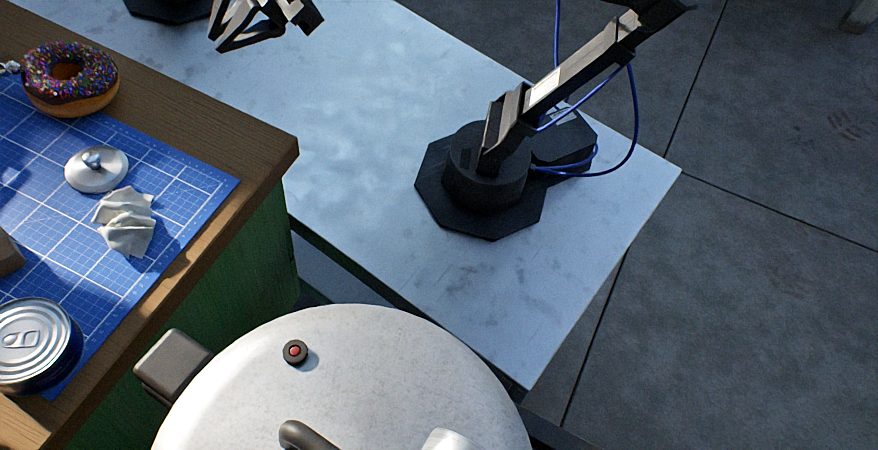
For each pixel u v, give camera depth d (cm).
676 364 169.3
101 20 116.0
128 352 68.7
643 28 71.3
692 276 183.3
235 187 78.9
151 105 84.3
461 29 227.6
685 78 223.7
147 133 81.9
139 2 117.9
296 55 115.9
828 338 177.0
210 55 114.1
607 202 104.9
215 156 81.0
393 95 113.1
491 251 98.4
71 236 73.4
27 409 63.9
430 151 106.2
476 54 119.9
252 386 55.9
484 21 230.6
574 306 94.7
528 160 97.6
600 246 100.5
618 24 76.7
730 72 226.9
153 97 85.0
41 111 81.9
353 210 100.1
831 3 249.4
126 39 114.3
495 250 98.5
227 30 70.7
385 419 54.7
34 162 78.0
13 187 76.1
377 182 103.2
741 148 209.4
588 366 166.8
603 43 77.7
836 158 210.2
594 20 235.4
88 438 71.7
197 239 74.8
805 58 233.2
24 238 72.9
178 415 55.3
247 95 110.2
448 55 119.2
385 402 55.6
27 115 81.5
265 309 104.3
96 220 73.0
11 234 73.0
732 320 177.3
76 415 65.0
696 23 238.6
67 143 79.8
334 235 97.5
